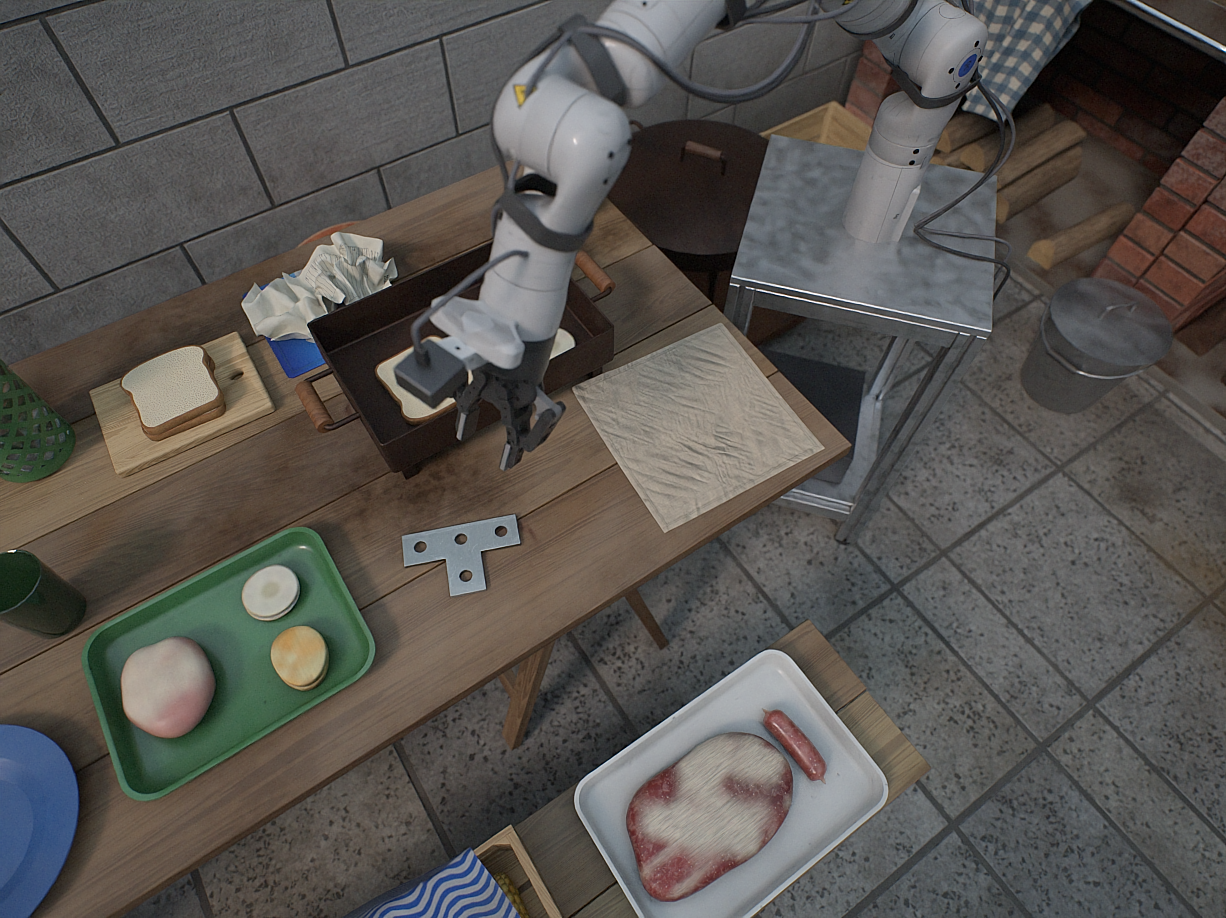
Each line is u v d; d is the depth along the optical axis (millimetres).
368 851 1399
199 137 1373
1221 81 2110
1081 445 1875
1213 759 1494
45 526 923
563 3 1591
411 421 941
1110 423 1910
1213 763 1490
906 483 1815
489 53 1578
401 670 834
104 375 1042
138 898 722
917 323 1133
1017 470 1836
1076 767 1484
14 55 1139
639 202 1675
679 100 1981
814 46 2125
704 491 952
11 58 1140
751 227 1211
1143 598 1667
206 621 859
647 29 574
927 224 1218
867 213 1156
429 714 814
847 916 1353
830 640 1613
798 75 2180
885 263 1172
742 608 1649
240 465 969
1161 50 2195
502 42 1576
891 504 1784
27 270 1371
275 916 1346
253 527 924
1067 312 1768
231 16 1264
